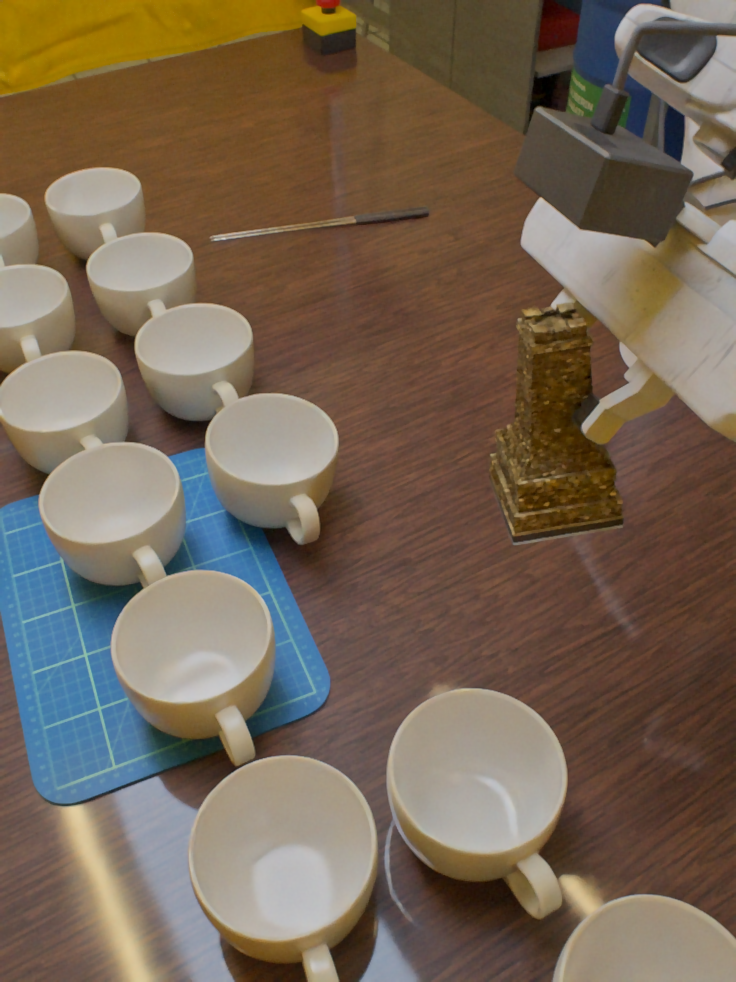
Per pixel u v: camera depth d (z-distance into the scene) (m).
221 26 1.512
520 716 0.579
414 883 0.572
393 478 0.818
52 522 0.710
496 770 0.611
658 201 0.373
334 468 0.739
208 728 0.594
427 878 0.574
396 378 0.915
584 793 0.612
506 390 0.902
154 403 0.890
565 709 0.657
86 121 1.326
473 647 0.694
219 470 0.711
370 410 0.882
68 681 0.670
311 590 0.732
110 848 0.587
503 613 0.716
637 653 0.689
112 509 0.766
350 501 0.799
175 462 0.829
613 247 0.451
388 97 1.377
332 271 1.048
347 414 0.878
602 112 0.387
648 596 0.726
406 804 0.588
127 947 0.545
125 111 1.348
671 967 0.519
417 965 0.538
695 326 0.397
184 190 1.181
